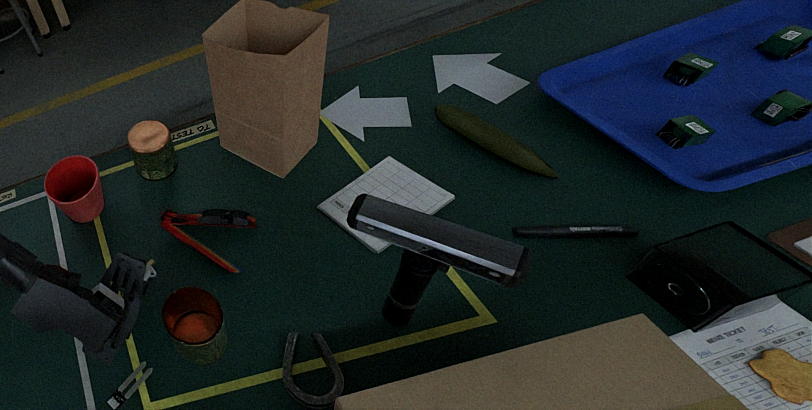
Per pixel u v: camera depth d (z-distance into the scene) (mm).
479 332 617
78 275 674
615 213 645
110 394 724
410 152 794
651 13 798
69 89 2352
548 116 753
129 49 2382
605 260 618
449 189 737
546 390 460
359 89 902
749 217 595
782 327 528
